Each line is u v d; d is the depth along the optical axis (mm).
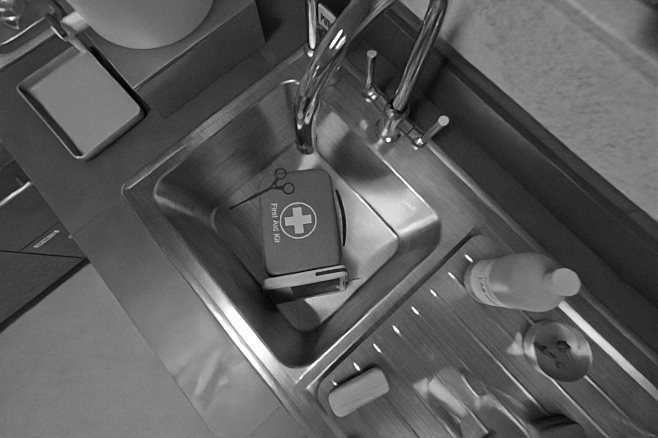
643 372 488
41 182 569
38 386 1329
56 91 605
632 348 496
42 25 626
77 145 580
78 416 1303
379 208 755
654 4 294
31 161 578
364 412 486
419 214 601
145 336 510
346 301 746
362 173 690
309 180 731
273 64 615
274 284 648
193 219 692
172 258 533
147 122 592
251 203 804
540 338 502
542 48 344
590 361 476
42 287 1288
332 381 496
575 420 481
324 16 498
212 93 603
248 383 494
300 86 257
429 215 569
